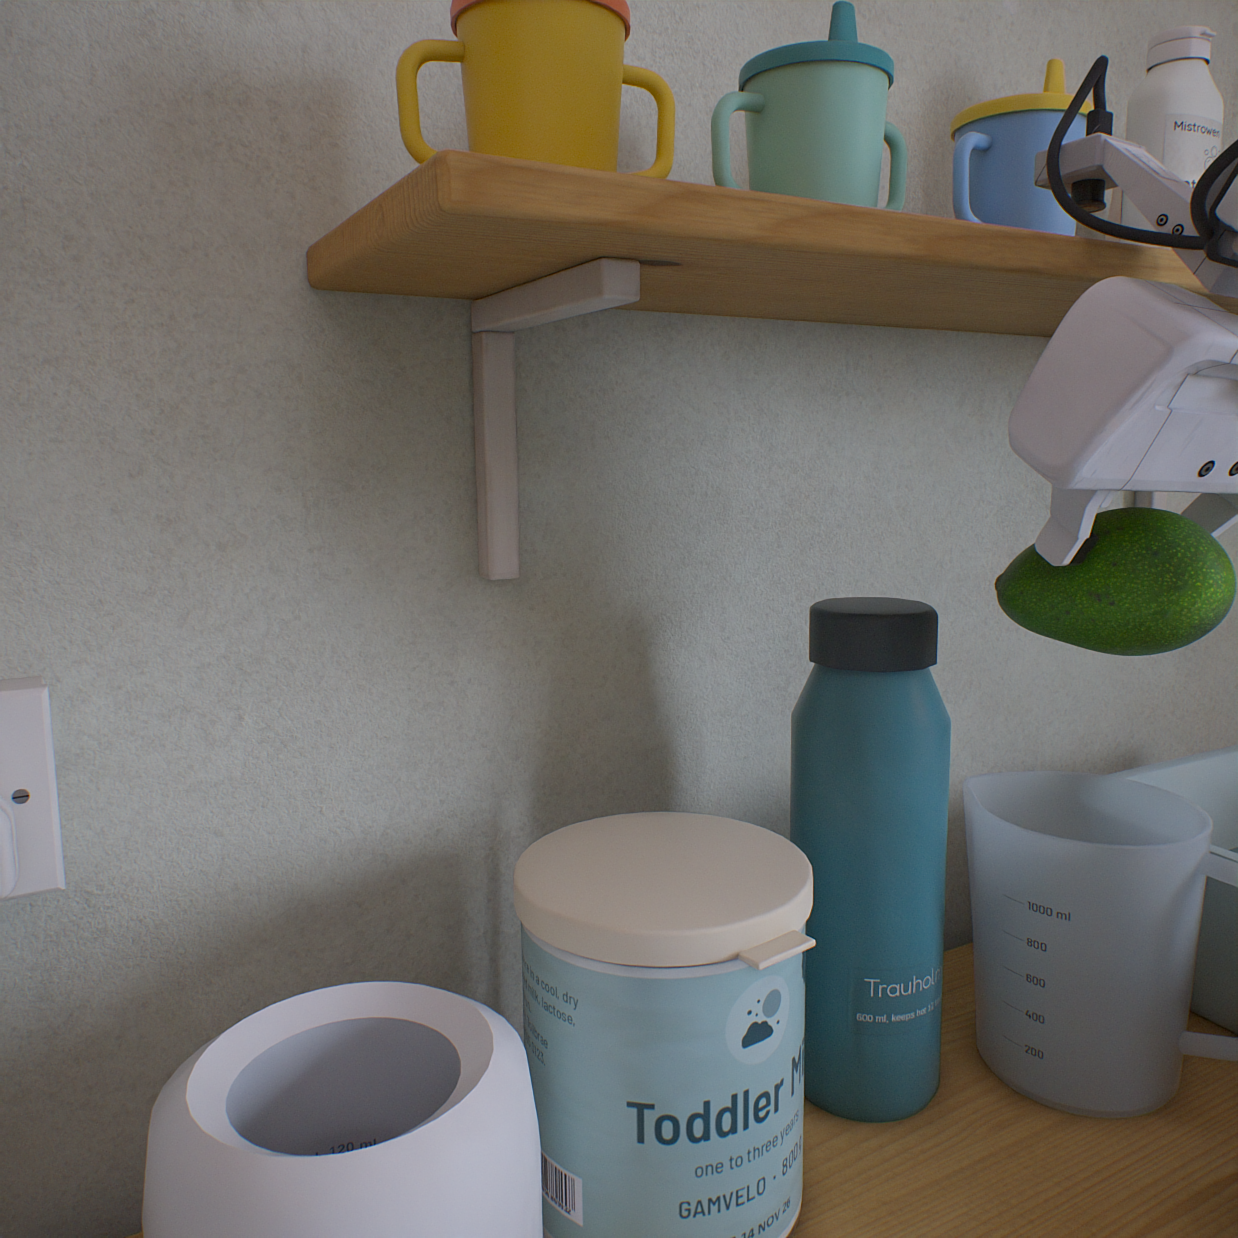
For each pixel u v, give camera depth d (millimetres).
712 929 401
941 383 689
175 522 464
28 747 415
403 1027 408
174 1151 327
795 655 653
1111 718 822
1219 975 608
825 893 526
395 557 517
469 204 325
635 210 354
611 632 584
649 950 399
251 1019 394
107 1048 475
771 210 382
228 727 486
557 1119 432
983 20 672
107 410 446
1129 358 375
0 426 427
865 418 660
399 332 505
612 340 563
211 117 453
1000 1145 516
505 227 345
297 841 508
